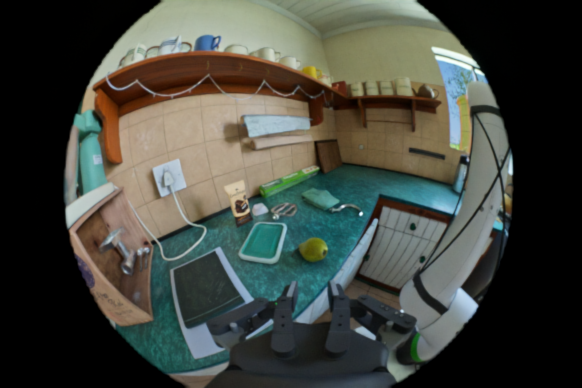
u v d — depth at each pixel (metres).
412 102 0.484
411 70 0.406
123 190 0.197
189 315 0.121
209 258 0.295
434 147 0.549
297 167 0.909
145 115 0.229
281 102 0.685
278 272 0.281
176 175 0.369
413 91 0.473
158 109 0.265
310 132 0.932
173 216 0.407
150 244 0.291
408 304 0.104
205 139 0.458
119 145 0.163
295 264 0.301
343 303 0.067
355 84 0.757
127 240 0.199
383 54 0.497
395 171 0.894
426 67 0.272
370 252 0.732
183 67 0.189
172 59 0.126
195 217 0.487
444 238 0.101
